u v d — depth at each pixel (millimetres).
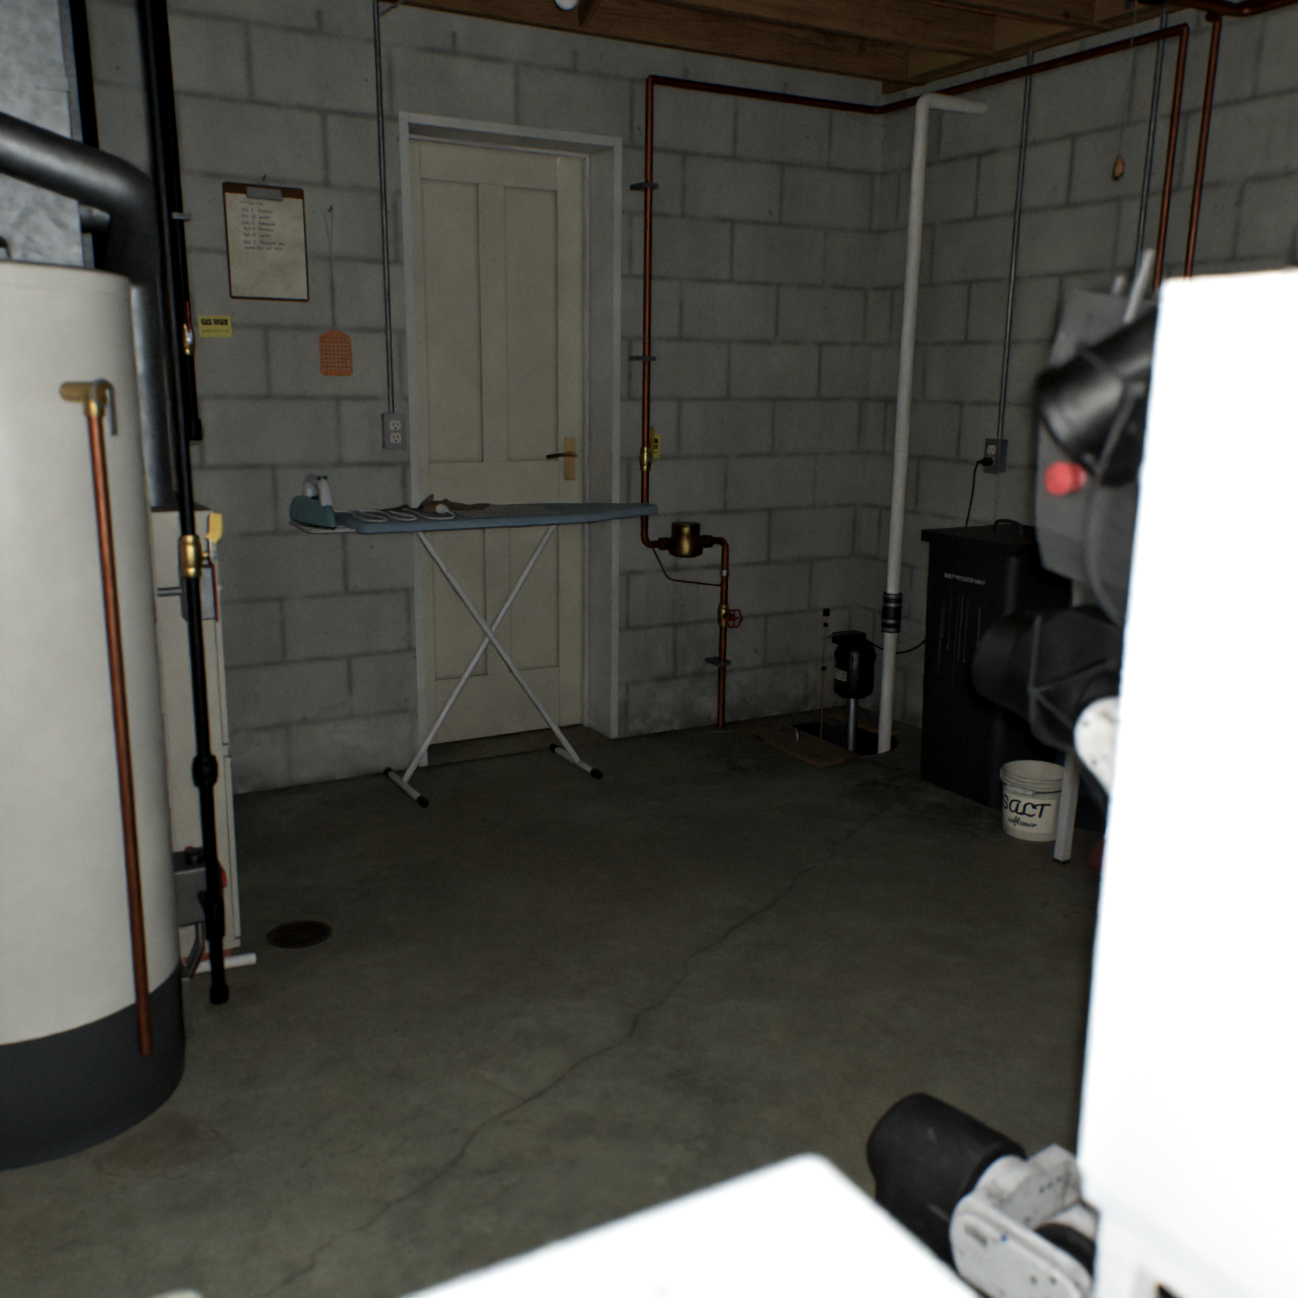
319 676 4029
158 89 1976
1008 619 1472
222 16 3527
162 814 2259
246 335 3718
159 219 2016
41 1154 2144
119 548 2081
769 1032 2585
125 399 2083
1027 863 3500
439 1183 2098
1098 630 1336
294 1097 2339
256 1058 2468
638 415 4408
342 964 2854
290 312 3766
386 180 3828
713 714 4824
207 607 2616
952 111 4192
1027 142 4093
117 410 2058
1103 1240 954
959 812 3898
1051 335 4079
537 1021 2615
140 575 2149
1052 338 4076
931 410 4592
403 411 3993
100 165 2312
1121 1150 909
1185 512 809
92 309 1985
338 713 4085
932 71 4329
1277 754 771
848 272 4725
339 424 3902
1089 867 3461
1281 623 760
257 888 3262
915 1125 1677
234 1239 1964
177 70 3499
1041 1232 1500
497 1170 2133
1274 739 771
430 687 4449
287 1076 2407
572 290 4416
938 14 3947
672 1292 647
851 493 4940
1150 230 3725
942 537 3970
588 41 4055
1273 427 752
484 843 3586
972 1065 2477
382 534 4038
